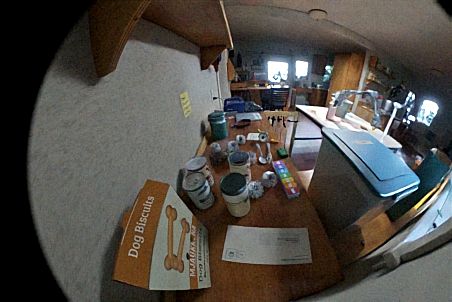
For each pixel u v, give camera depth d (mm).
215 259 262
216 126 660
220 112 649
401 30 534
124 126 147
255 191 400
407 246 126
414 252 93
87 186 71
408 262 94
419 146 2595
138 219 108
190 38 320
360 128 1212
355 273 230
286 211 384
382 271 135
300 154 2080
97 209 82
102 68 61
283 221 357
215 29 288
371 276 145
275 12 1053
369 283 121
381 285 90
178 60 312
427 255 66
